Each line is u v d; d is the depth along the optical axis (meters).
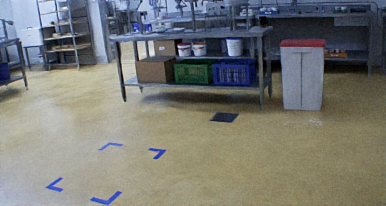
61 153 2.814
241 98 3.788
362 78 4.097
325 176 2.098
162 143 2.845
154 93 4.307
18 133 3.367
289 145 2.578
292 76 3.177
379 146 2.376
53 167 2.572
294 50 3.059
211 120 3.265
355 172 2.091
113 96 4.360
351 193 1.882
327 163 2.250
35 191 2.233
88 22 6.472
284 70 3.190
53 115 3.841
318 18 4.825
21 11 7.314
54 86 5.272
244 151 2.565
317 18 4.831
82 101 4.281
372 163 2.164
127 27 12.000
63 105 4.194
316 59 3.022
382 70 4.378
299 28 4.995
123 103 4.026
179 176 2.303
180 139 2.890
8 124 3.678
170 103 3.856
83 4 6.500
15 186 2.311
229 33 3.211
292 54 3.099
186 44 5.213
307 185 2.029
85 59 6.924
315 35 4.929
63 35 6.639
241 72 3.398
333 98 3.493
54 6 6.836
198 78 3.624
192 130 3.053
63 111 3.952
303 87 3.171
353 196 1.851
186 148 2.713
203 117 3.337
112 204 2.037
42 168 2.566
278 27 5.124
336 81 4.074
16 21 7.493
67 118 3.690
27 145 3.039
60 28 6.964
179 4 5.262
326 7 4.659
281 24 5.089
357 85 3.842
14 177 2.445
